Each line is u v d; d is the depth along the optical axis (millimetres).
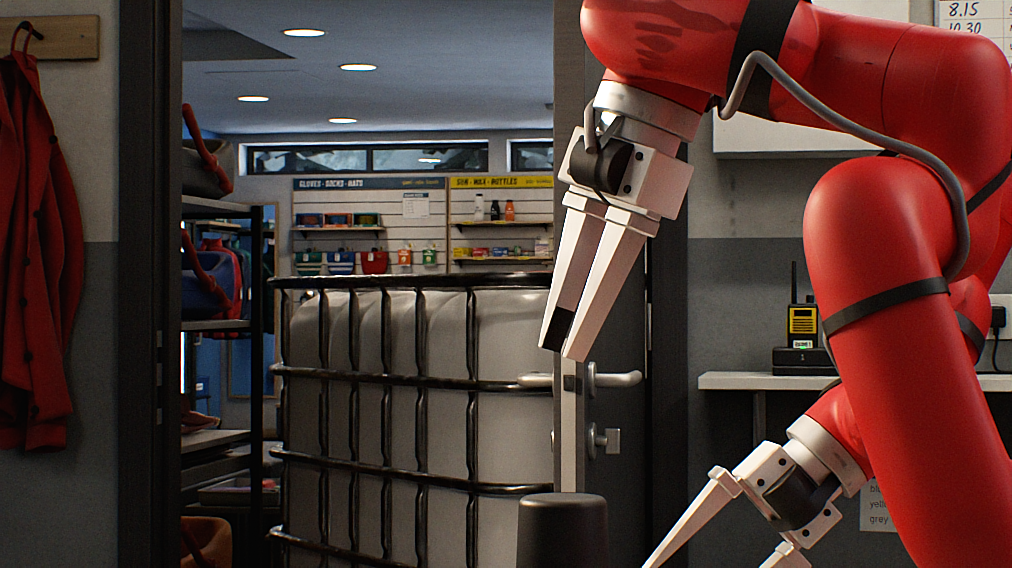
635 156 1263
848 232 1063
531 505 1293
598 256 1283
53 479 3656
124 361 3620
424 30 9040
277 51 10126
